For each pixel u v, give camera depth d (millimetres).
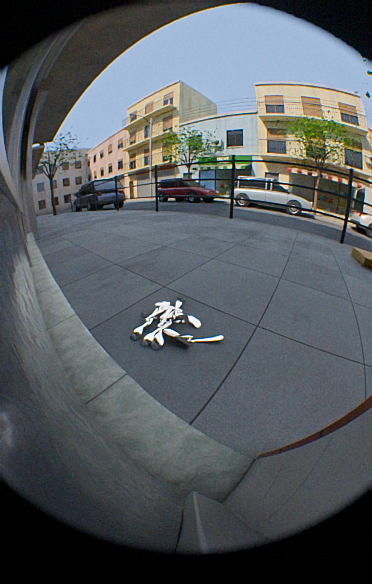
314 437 83
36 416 54
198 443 209
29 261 878
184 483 133
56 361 280
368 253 1052
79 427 115
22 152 1726
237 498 82
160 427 237
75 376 311
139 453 182
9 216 304
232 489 115
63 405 126
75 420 123
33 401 66
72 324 473
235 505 66
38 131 2543
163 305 541
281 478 66
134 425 234
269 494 52
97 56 751
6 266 174
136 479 89
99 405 260
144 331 474
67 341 406
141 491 64
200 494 109
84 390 283
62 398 143
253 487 87
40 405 73
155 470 154
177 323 487
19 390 57
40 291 635
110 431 212
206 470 157
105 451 112
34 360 133
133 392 303
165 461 173
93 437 125
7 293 139
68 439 68
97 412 244
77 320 494
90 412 234
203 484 130
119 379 328
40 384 105
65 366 329
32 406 59
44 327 393
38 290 642
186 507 59
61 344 391
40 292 628
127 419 244
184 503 77
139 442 203
